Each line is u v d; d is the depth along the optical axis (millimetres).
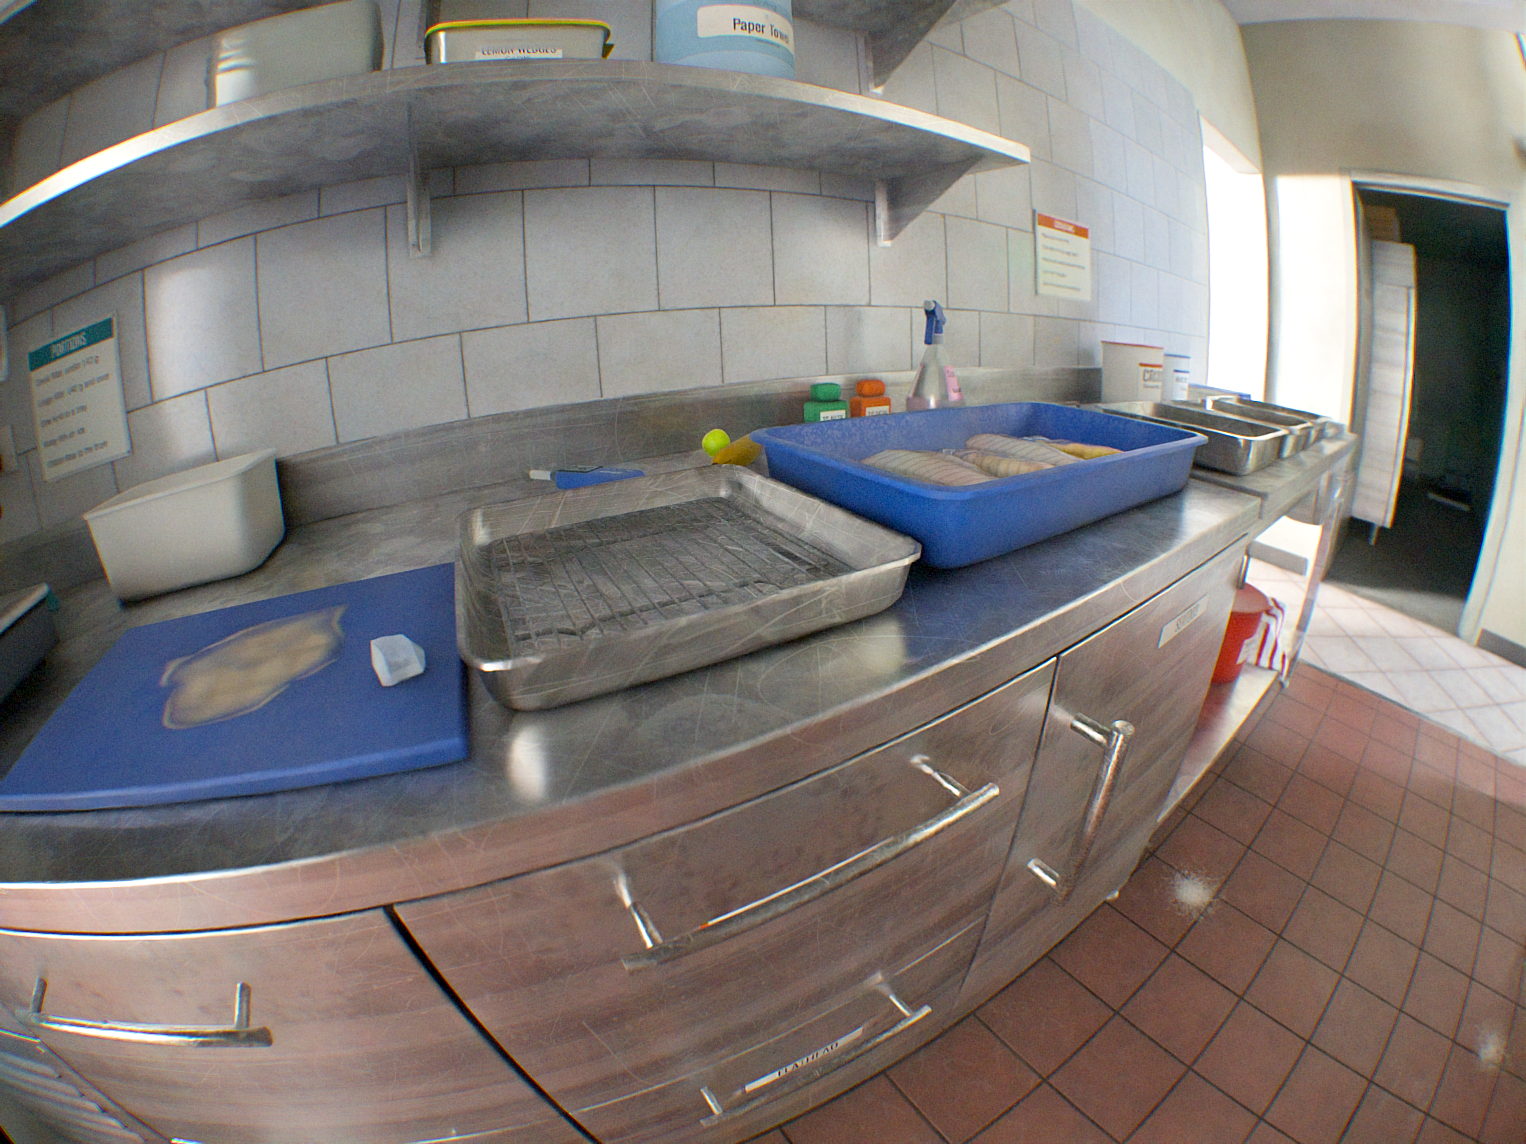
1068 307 1357
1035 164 1182
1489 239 1999
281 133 375
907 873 421
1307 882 839
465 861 226
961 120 1050
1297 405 2214
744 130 696
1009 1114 598
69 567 460
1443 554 2324
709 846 307
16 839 104
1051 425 866
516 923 259
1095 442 799
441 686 305
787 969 388
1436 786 882
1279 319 2186
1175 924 880
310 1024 203
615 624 403
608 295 842
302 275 606
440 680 311
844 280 1029
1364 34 1073
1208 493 656
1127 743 432
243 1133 171
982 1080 673
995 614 397
